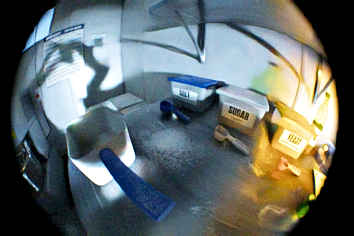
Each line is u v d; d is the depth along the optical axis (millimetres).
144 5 564
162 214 60
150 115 400
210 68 502
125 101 1022
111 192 141
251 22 214
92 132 251
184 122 362
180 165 215
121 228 80
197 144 272
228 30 336
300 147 132
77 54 698
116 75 1264
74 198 92
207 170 200
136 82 1113
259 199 109
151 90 957
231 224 85
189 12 278
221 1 152
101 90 1174
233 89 326
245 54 341
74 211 351
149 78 912
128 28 859
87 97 1042
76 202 86
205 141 281
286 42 157
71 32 471
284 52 191
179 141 283
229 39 358
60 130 791
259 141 260
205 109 449
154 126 340
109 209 107
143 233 81
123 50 1102
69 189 555
